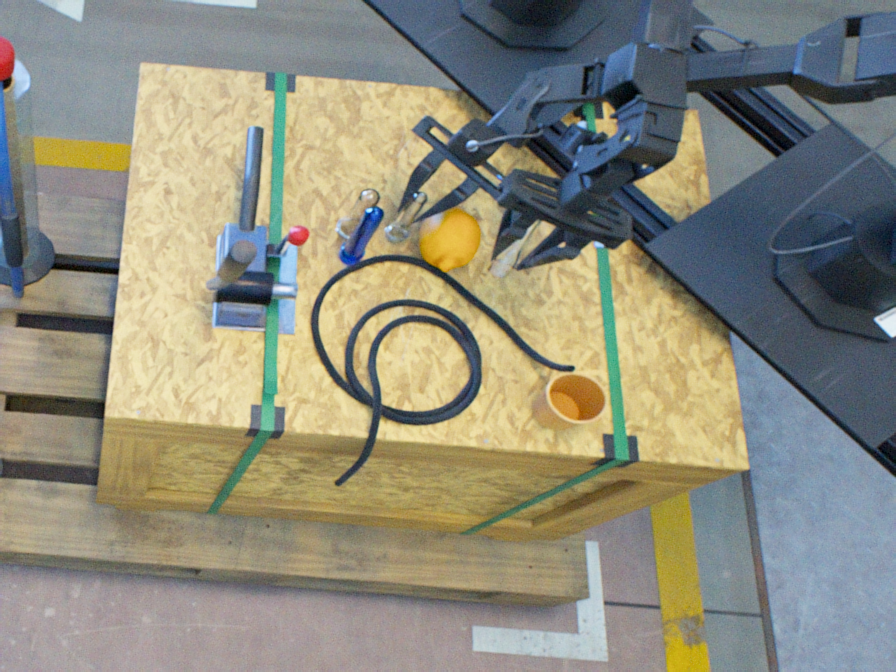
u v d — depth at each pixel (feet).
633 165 3.181
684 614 5.803
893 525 6.045
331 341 3.939
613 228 3.326
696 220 4.025
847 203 4.082
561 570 5.388
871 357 3.832
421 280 4.053
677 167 4.299
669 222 4.040
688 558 5.924
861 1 7.534
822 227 4.001
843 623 5.818
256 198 3.887
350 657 5.645
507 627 5.739
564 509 4.755
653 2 3.036
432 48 4.288
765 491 6.093
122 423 3.869
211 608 5.715
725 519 6.022
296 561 5.351
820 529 6.019
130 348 3.896
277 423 3.804
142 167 4.196
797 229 3.993
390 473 4.466
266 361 3.863
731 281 3.930
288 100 4.348
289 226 4.120
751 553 5.952
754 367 6.392
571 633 5.741
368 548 5.392
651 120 2.969
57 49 7.090
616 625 5.767
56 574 5.751
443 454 3.940
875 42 2.971
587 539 5.945
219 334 3.932
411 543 5.411
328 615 5.725
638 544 5.946
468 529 5.217
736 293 3.911
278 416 3.814
